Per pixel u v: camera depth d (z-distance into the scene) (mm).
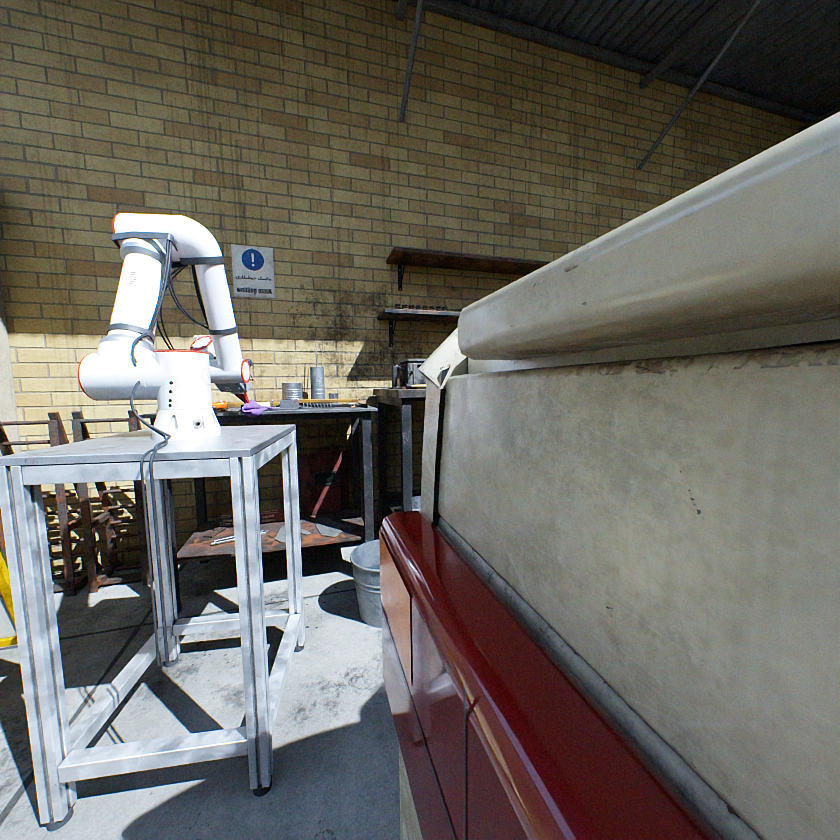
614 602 105
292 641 1070
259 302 1902
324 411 1491
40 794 718
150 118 1700
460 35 2075
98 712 842
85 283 1685
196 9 1713
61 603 1508
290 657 1031
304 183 1912
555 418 127
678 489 85
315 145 1911
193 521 1905
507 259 2056
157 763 748
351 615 1406
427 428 258
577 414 117
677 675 87
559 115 2296
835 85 2621
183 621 1168
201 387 885
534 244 2327
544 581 137
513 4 2037
